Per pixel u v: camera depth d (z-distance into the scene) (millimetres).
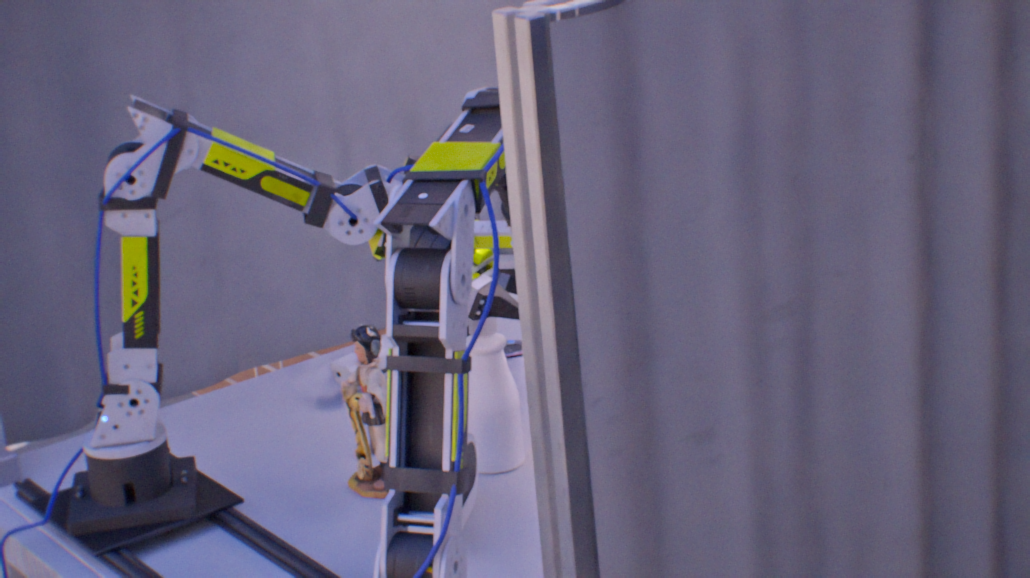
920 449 1563
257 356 2780
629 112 1324
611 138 1311
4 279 2529
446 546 1808
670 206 1366
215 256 2705
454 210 1801
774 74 1391
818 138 1437
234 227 2714
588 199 1310
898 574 1585
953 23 1500
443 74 2857
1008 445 1661
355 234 2237
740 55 1366
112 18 2531
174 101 2611
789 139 1414
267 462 2475
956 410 1605
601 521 1379
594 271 1326
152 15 2565
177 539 2295
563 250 1358
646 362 1386
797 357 1470
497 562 2172
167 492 2319
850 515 1548
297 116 2714
